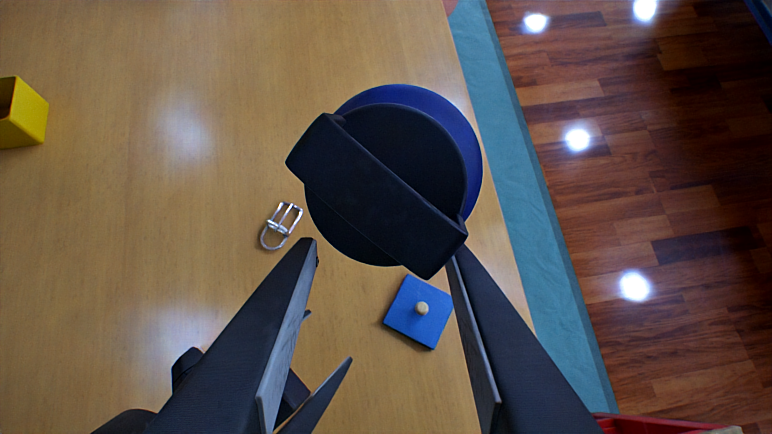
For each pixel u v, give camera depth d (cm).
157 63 67.7
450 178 13.3
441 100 17.4
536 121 125.5
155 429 7.1
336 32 70.8
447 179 13.3
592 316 105.7
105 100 65.1
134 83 66.3
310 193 13.8
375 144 13.3
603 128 125.3
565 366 100.8
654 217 115.6
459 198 13.3
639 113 127.5
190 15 71.4
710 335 104.7
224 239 57.7
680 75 133.0
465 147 17.3
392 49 69.8
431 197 13.4
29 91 60.4
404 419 50.4
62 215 58.3
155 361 52.0
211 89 66.2
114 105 64.8
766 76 133.9
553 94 129.1
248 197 59.9
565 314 105.1
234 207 59.4
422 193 13.4
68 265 55.9
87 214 58.5
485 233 58.9
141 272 55.8
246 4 72.5
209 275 55.9
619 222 114.8
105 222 58.1
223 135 63.4
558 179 118.9
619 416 84.7
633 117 126.9
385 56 69.3
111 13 71.2
